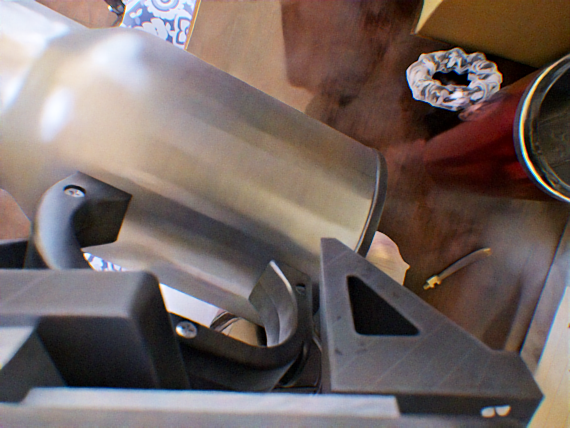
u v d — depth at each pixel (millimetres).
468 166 270
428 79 321
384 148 372
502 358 59
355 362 60
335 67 368
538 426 328
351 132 372
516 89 218
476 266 377
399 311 70
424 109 368
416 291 382
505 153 218
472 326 382
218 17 368
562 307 339
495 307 380
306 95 371
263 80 371
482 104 260
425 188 373
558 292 354
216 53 371
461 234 376
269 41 368
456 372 57
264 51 369
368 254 334
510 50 349
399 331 71
